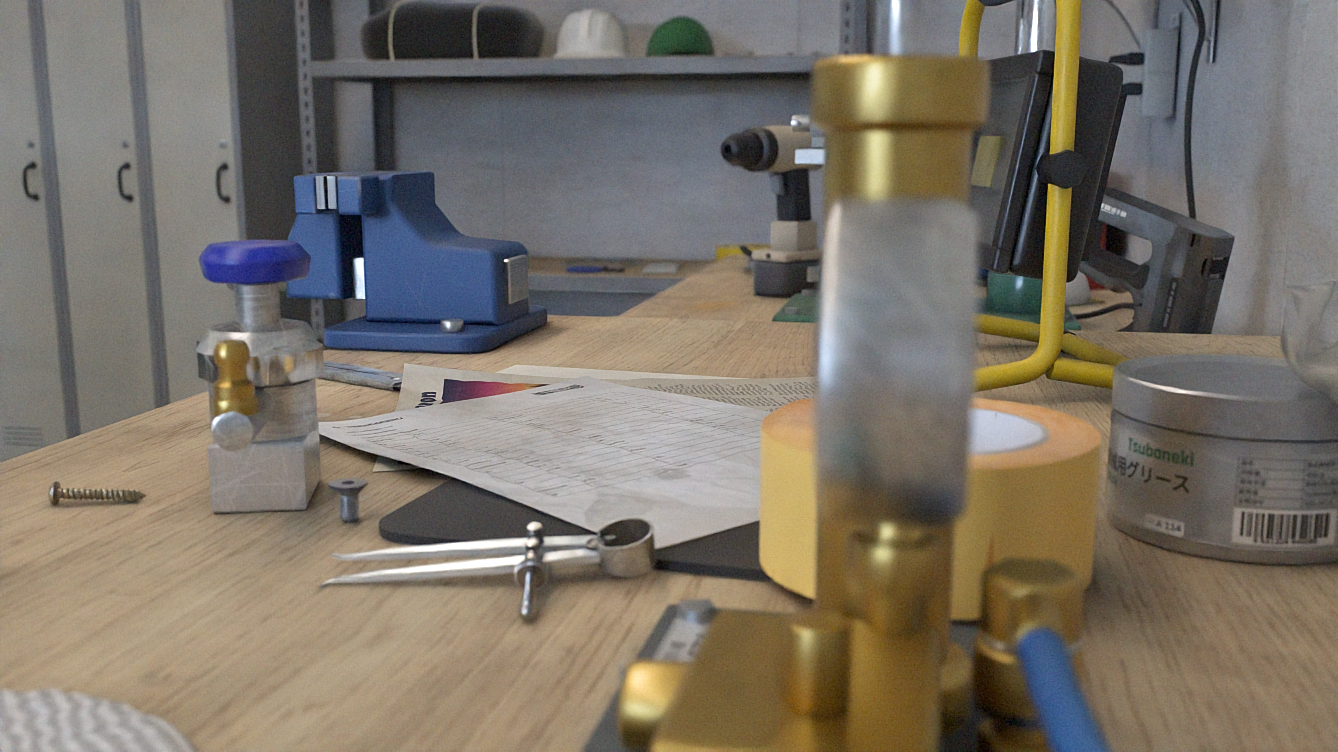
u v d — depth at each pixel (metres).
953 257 0.227
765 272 1.771
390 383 0.814
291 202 3.913
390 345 0.959
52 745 0.330
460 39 3.601
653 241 4.052
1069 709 0.255
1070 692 0.259
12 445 3.961
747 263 2.119
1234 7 1.526
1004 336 0.985
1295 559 0.482
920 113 0.300
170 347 3.784
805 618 0.269
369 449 0.646
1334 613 0.435
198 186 3.670
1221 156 1.566
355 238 1.032
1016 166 0.771
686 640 0.390
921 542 0.256
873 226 0.235
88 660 0.397
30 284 3.844
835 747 0.252
